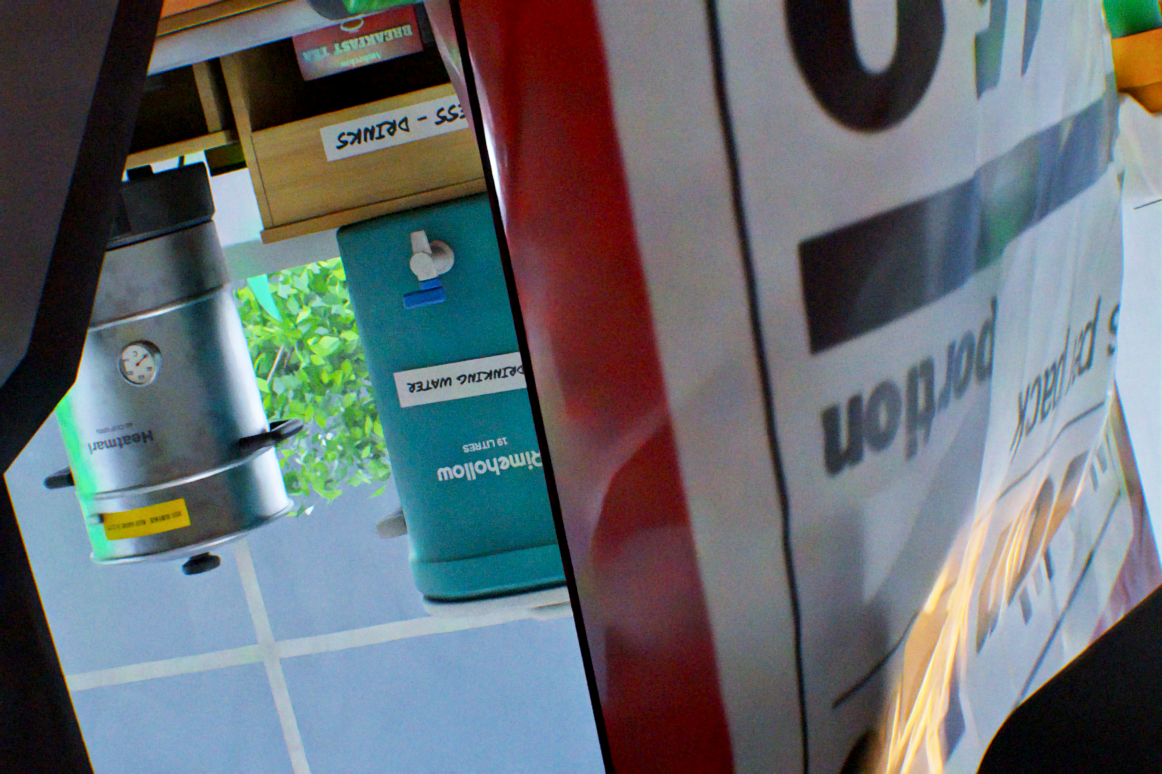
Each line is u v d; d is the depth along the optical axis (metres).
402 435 2.606
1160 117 0.891
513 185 0.100
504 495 2.566
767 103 0.109
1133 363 2.763
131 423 2.684
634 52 0.105
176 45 2.446
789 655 0.109
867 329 0.113
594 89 0.104
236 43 2.425
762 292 0.109
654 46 0.106
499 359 2.538
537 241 0.101
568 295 0.103
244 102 2.609
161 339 2.680
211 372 2.710
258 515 2.740
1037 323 0.143
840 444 0.112
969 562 0.143
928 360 0.118
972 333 0.124
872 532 0.115
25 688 0.059
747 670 0.108
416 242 2.494
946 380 0.121
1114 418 0.219
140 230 2.663
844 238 0.112
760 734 0.108
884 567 0.116
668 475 0.105
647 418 0.105
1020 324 0.138
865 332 0.113
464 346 2.548
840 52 0.112
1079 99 0.144
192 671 3.228
